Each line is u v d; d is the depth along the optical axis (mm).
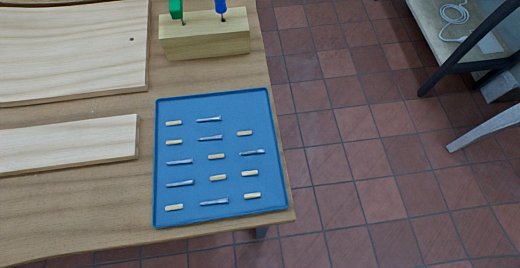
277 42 1764
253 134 553
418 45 1766
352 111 1555
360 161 1430
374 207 1332
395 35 1799
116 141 527
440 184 1383
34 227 477
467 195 1361
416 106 1574
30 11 669
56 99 578
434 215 1319
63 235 471
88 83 583
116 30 646
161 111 573
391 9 1900
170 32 577
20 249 463
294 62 1698
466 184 1384
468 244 1265
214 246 1251
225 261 1225
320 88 1619
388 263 1229
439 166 1423
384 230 1288
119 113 573
